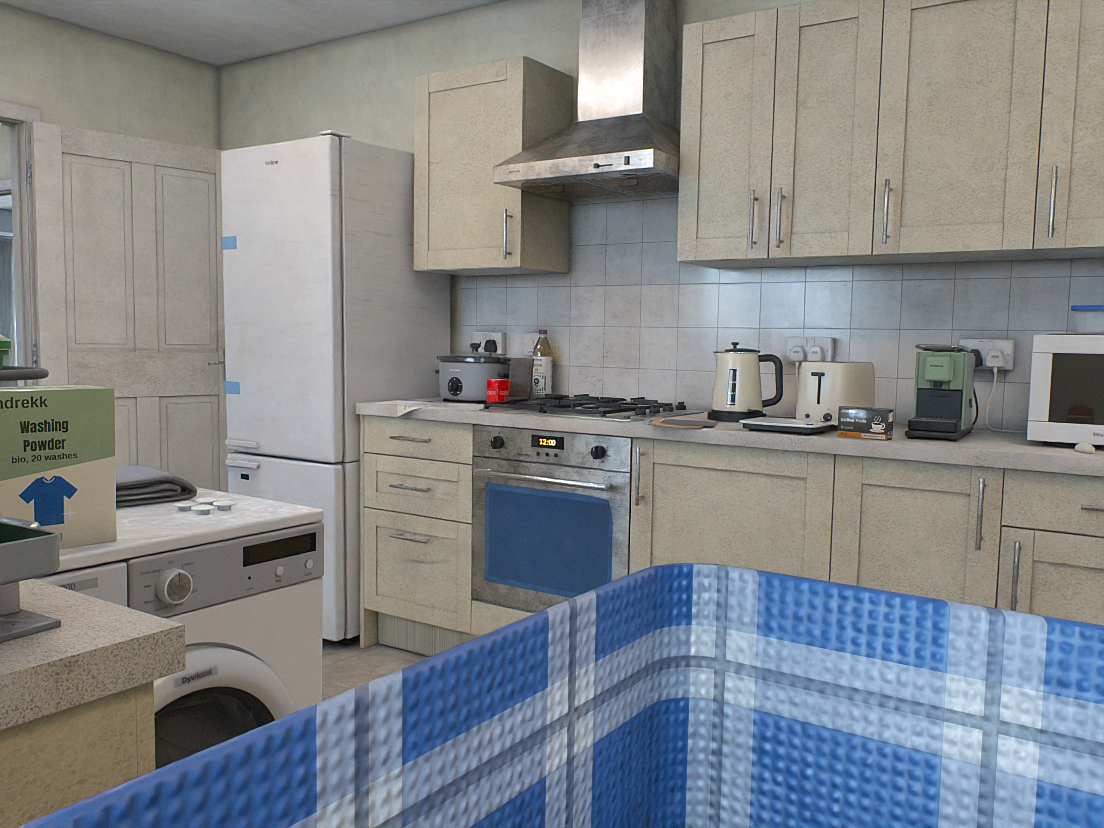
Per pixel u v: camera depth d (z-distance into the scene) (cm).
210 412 440.5
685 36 286.5
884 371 290.0
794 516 250.9
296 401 340.1
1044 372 228.3
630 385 340.5
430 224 349.0
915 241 253.0
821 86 265.1
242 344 354.6
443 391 350.2
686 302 326.0
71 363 396.3
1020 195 238.1
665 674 28.3
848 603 26.0
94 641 74.4
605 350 345.5
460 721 20.3
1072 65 230.0
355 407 339.1
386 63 397.5
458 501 315.4
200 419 437.4
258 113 444.7
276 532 157.7
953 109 246.3
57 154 386.4
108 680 73.8
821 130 265.9
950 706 24.6
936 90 248.3
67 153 389.7
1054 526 215.7
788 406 307.9
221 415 444.1
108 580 132.9
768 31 271.9
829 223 266.3
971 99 243.7
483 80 330.2
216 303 439.0
